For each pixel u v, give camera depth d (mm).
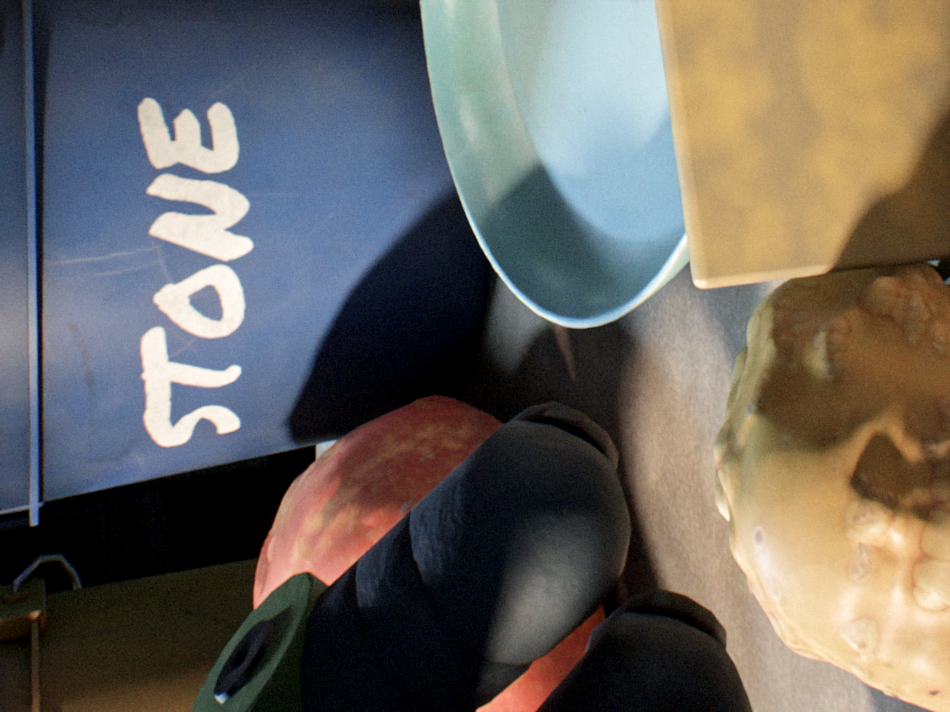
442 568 81
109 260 418
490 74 454
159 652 512
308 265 452
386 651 81
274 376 459
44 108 420
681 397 347
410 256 471
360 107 471
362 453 388
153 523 3479
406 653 81
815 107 216
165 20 460
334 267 457
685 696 80
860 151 218
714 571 332
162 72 444
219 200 437
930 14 234
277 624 90
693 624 87
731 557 324
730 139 207
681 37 208
